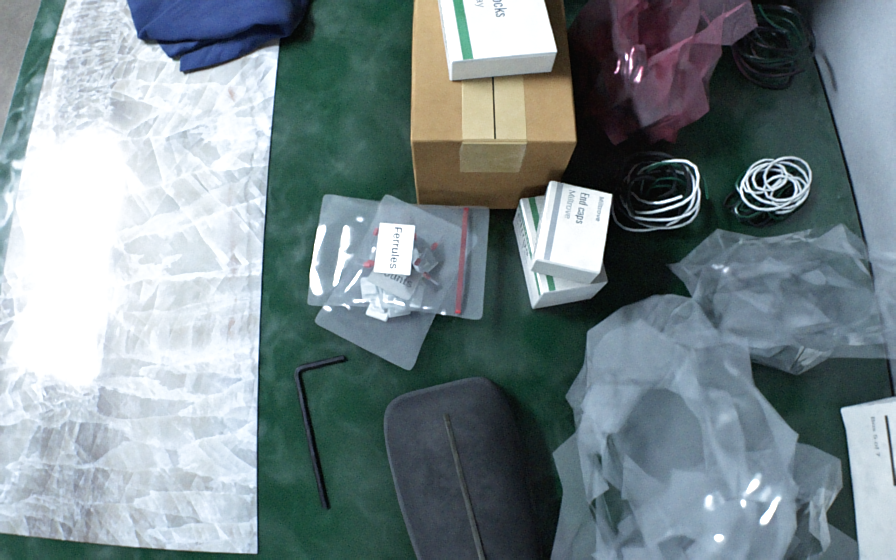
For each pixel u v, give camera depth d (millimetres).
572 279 425
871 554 398
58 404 445
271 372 457
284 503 430
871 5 478
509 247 487
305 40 542
